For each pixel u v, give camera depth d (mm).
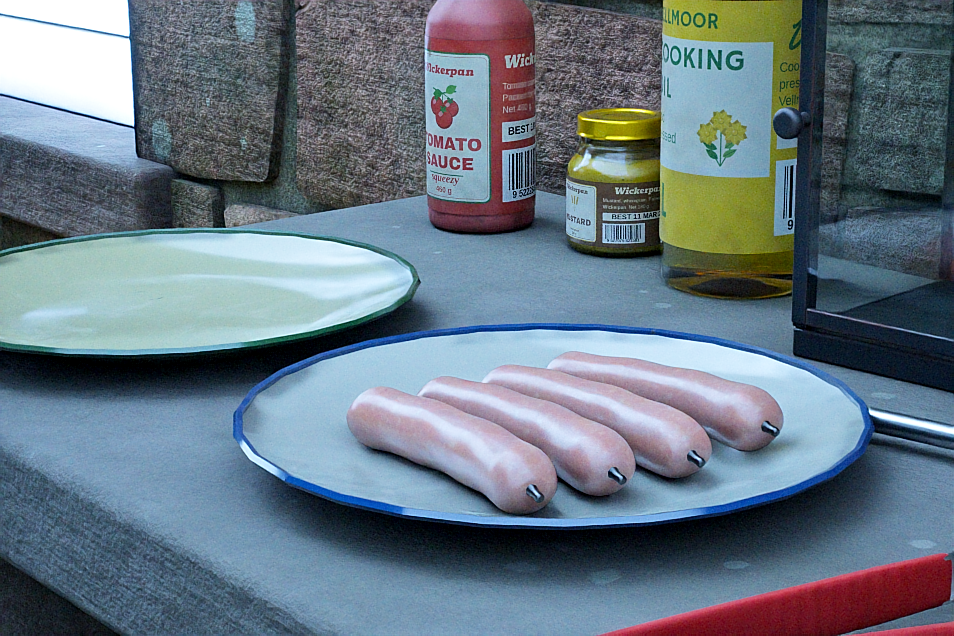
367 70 1430
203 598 667
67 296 979
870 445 759
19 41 2033
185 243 1041
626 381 762
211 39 1584
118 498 713
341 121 1465
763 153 956
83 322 933
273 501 704
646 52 1200
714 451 741
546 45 1266
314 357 806
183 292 988
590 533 671
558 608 609
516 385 760
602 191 1059
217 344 893
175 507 699
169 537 681
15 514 780
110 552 718
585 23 1235
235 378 854
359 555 653
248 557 652
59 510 747
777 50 944
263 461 680
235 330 916
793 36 946
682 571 637
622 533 670
